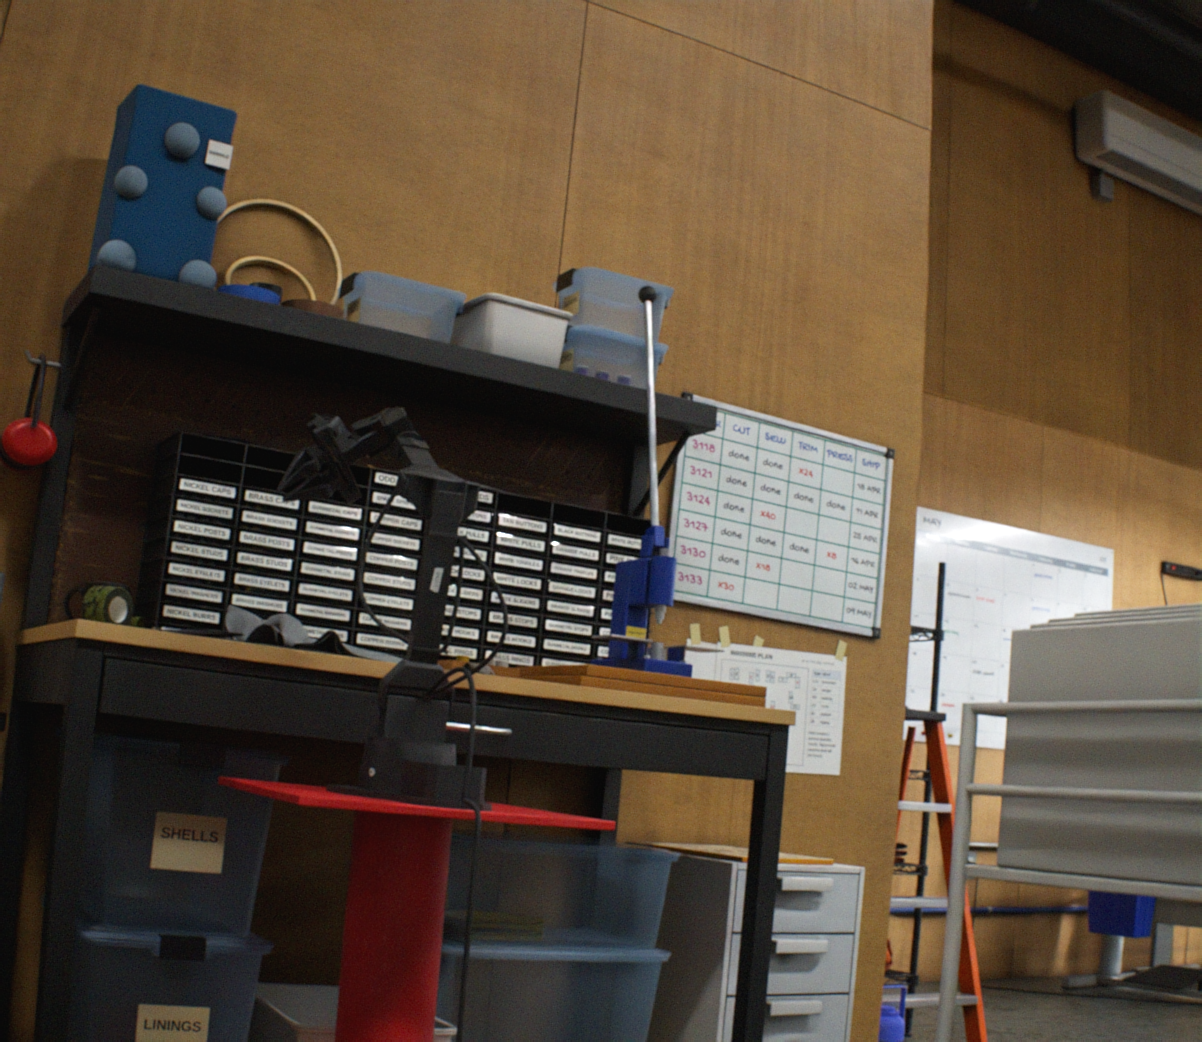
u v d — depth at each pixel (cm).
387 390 289.4
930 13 383.6
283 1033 223.7
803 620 337.7
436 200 304.2
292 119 290.0
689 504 326.1
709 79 343.3
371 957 195.3
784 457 340.5
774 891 255.0
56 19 267.1
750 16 351.9
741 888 274.8
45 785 252.4
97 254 253.8
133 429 265.8
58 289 263.1
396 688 224.7
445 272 303.5
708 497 328.8
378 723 222.6
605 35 329.9
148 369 268.4
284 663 215.3
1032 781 149.6
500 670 249.6
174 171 255.3
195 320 250.9
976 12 675.0
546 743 236.3
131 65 274.1
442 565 207.5
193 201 257.0
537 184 316.7
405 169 301.4
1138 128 692.3
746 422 336.2
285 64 290.4
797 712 335.3
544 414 298.0
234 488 258.1
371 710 222.3
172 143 253.7
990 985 592.1
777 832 256.6
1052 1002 546.2
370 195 296.9
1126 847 137.2
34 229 261.8
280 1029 225.3
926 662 611.3
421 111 304.6
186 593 251.7
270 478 269.6
